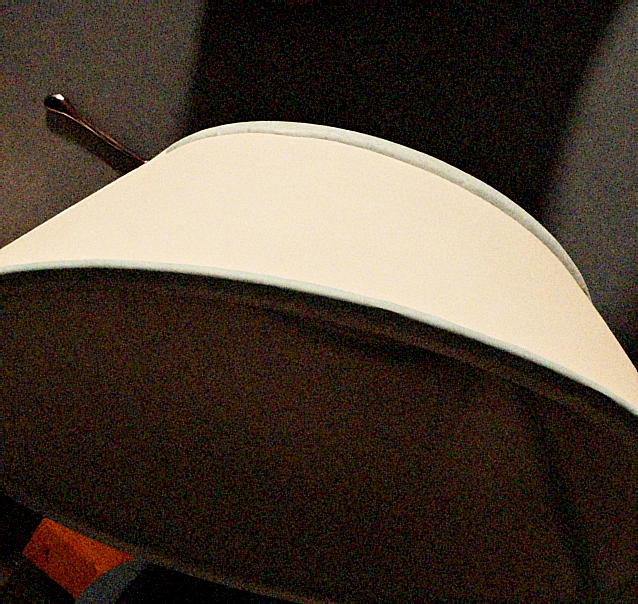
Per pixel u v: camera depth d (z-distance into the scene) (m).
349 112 0.207
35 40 0.216
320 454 0.104
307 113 0.210
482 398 0.109
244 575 0.093
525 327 0.059
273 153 0.079
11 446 0.080
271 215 0.063
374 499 0.102
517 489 0.100
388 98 0.204
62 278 0.053
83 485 0.086
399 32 0.196
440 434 0.108
